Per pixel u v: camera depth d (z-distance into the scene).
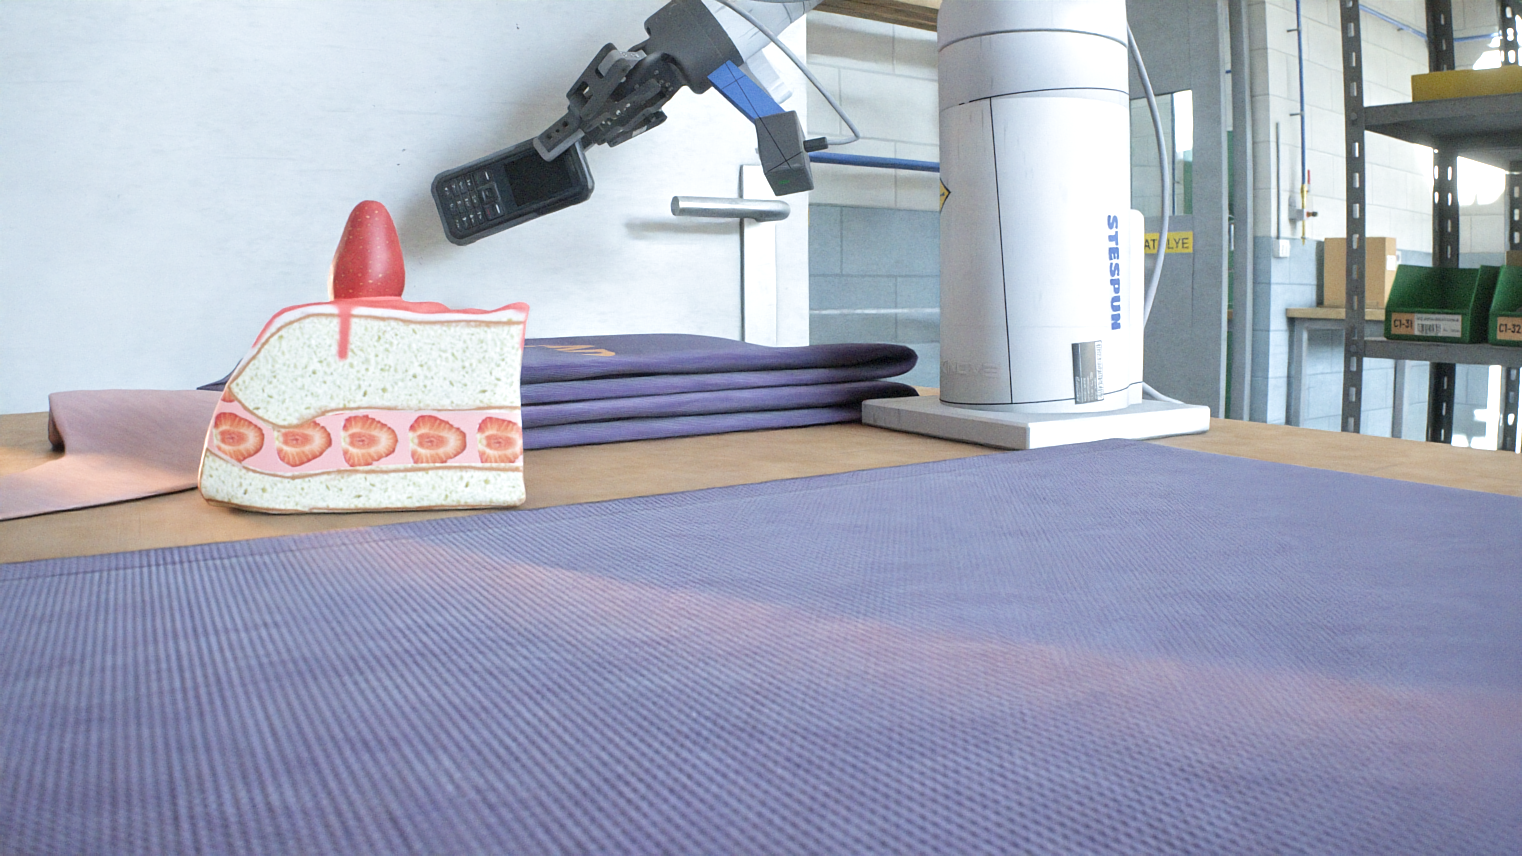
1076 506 0.305
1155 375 4.669
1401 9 4.777
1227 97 6.158
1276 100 4.162
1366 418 4.788
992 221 0.471
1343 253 4.276
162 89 0.785
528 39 0.947
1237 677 0.163
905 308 2.867
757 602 0.215
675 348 0.712
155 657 0.175
